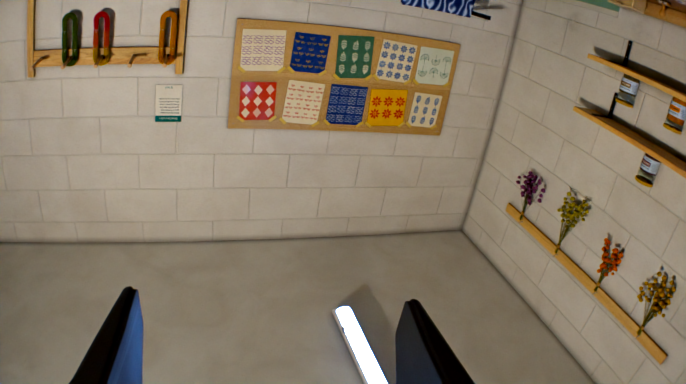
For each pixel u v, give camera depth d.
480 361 2.242
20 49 1.875
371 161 2.927
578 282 2.337
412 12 2.525
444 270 2.958
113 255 2.488
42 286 2.096
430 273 2.905
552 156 2.551
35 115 2.072
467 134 3.068
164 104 2.321
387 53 2.589
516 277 2.861
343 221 3.082
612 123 1.999
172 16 2.059
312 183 2.866
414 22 2.560
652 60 1.813
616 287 2.070
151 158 2.443
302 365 2.062
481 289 2.823
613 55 2.052
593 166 2.244
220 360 1.989
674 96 1.558
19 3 1.758
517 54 2.800
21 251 2.288
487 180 3.170
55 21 1.889
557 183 2.515
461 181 3.249
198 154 2.530
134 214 2.564
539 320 2.603
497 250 3.060
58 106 2.105
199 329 2.137
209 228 2.780
